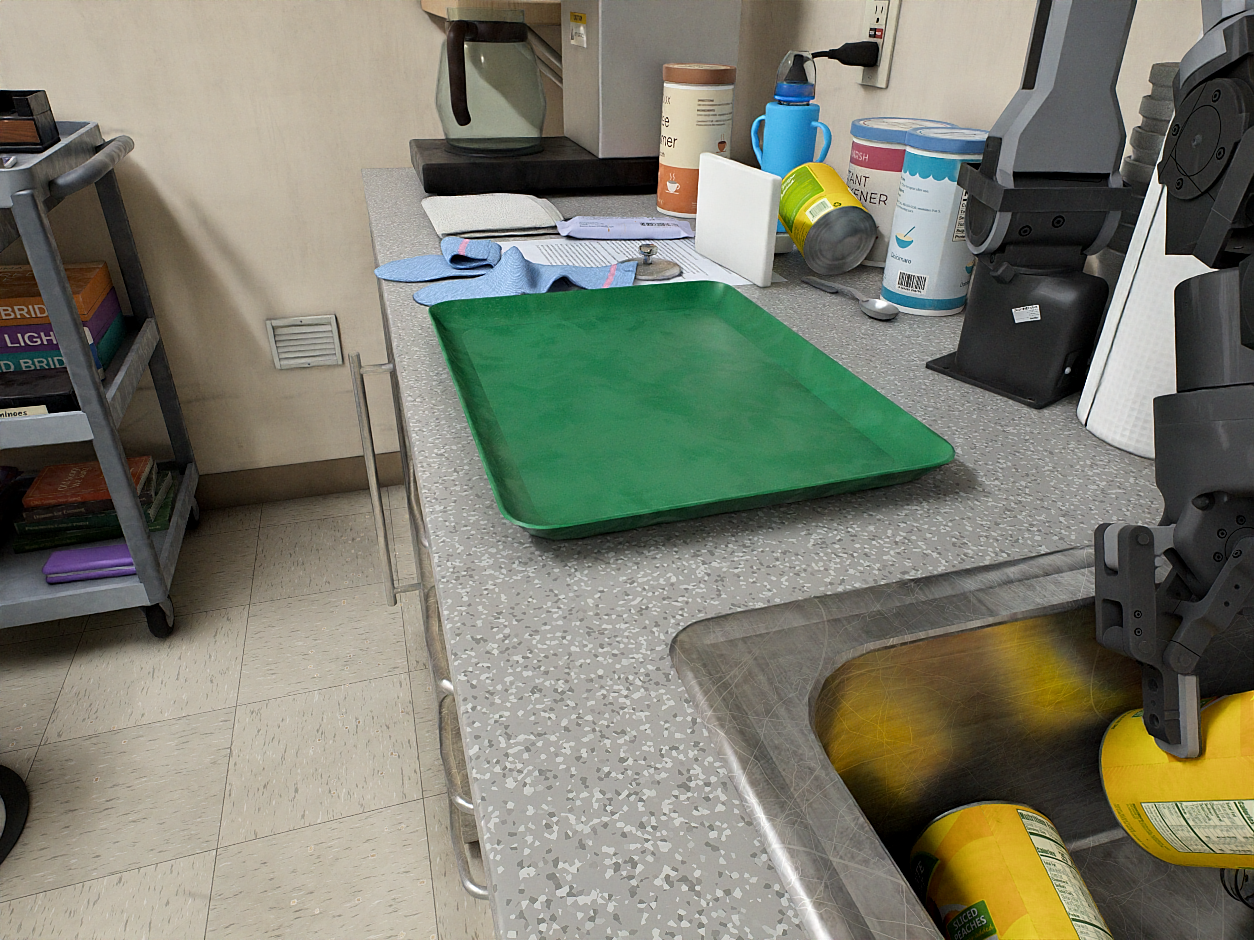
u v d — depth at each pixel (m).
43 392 1.408
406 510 2.134
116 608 1.579
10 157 1.392
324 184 1.844
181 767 1.428
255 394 2.015
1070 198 0.557
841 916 0.261
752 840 0.288
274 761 1.442
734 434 0.543
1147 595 0.376
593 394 0.591
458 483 0.488
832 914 0.262
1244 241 0.391
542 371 0.624
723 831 0.290
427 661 1.660
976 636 0.390
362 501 2.166
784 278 0.858
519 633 0.376
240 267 1.872
